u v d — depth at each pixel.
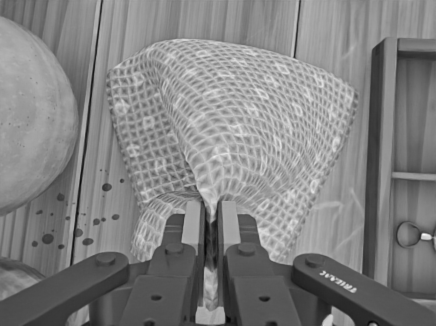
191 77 0.247
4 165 0.212
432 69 0.312
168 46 0.287
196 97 0.227
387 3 0.319
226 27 0.322
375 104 0.302
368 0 0.320
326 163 0.309
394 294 0.113
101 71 0.323
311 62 0.319
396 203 0.309
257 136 0.211
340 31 0.319
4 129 0.205
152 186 0.306
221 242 0.140
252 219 0.166
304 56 0.319
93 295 0.116
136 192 0.311
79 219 0.319
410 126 0.311
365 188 0.315
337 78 0.309
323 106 0.294
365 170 0.316
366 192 0.311
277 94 0.255
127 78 0.316
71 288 0.114
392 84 0.289
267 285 0.107
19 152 0.215
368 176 0.309
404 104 0.312
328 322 0.126
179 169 0.305
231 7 0.322
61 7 0.325
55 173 0.248
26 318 0.103
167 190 0.302
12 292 0.227
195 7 0.323
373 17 0.319
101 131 0.321
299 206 0.300
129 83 0.317
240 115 0.214
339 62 0.319
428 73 0.312
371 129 0.308
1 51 0.210
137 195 0.310
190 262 0.127
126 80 0.317
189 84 0.241
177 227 0.159
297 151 0.251
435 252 0.308
